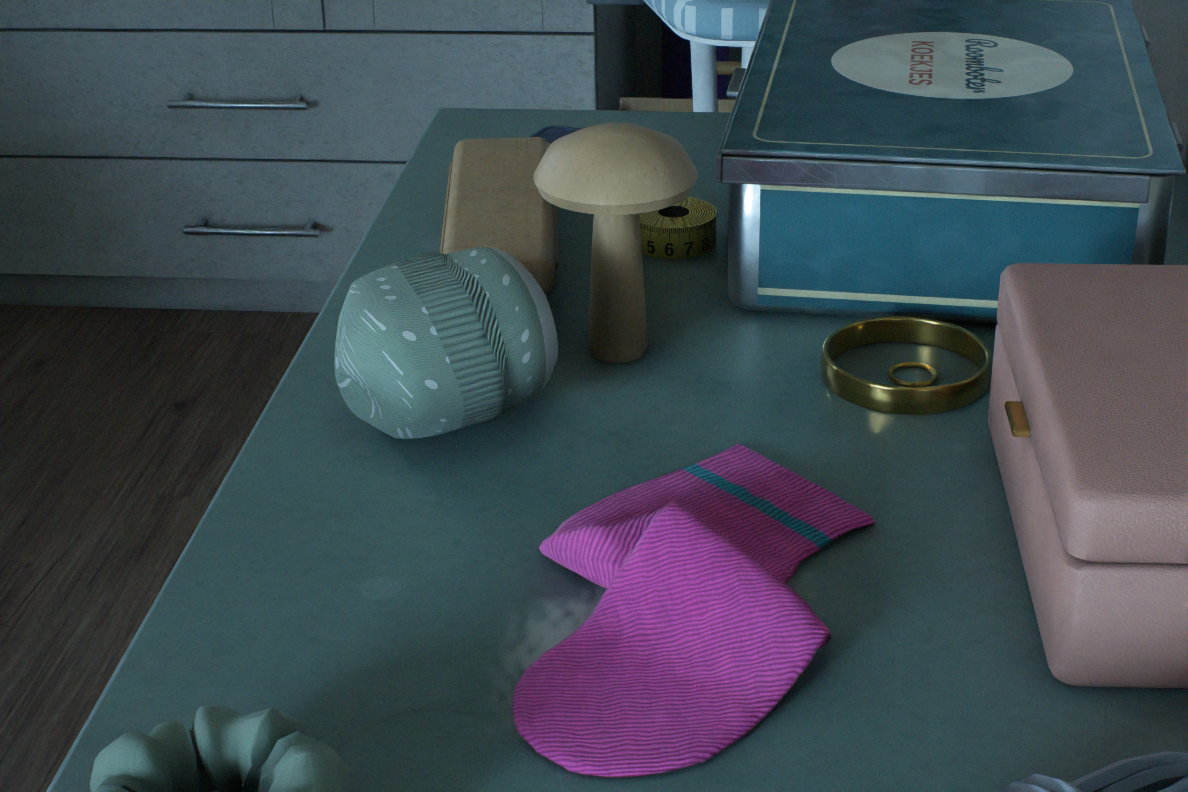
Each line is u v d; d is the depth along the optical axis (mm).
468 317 684
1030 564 609
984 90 848
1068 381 601
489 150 917
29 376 2588
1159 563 545
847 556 639
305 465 704
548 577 631
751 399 746
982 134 793
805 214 791
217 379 2568
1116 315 647
